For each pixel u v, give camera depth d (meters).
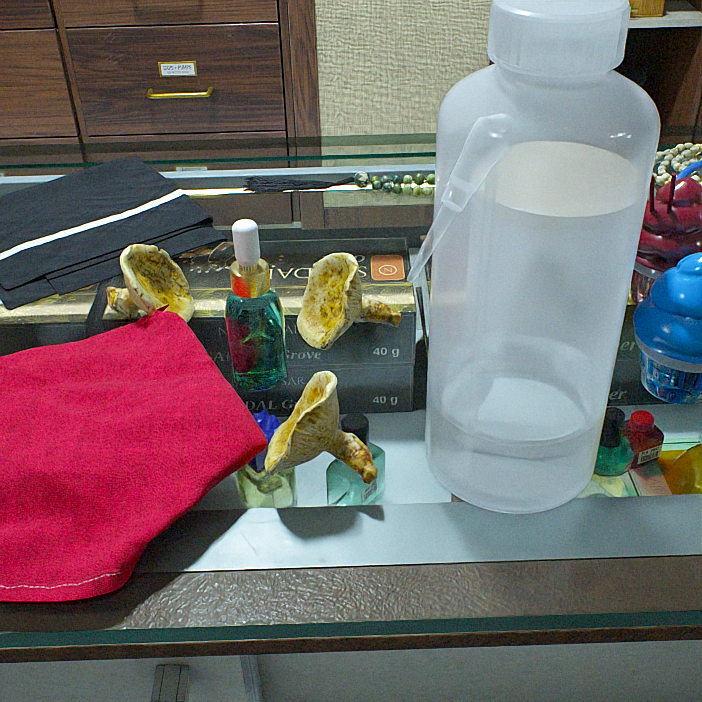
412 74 2.063
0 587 0.429
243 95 2.077
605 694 0.578
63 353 0.557
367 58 2.038
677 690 0.577
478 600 0.434
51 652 0.419
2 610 0.435
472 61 2.048
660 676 0.567
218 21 1.975
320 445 0.470
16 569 0.437
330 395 0.463
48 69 2.030
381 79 2.069
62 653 0.420
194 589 0.443
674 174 0.547
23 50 2.003
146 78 2.048
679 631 0.421
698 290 0.487
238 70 2.042
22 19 1.962
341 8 1.971
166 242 0.690
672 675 0.567
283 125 2.123
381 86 2.078
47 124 2.108
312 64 2.038
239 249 0.499
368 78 2.066
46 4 1.944
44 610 0.434
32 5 1.945
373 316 0.592
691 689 0.577
